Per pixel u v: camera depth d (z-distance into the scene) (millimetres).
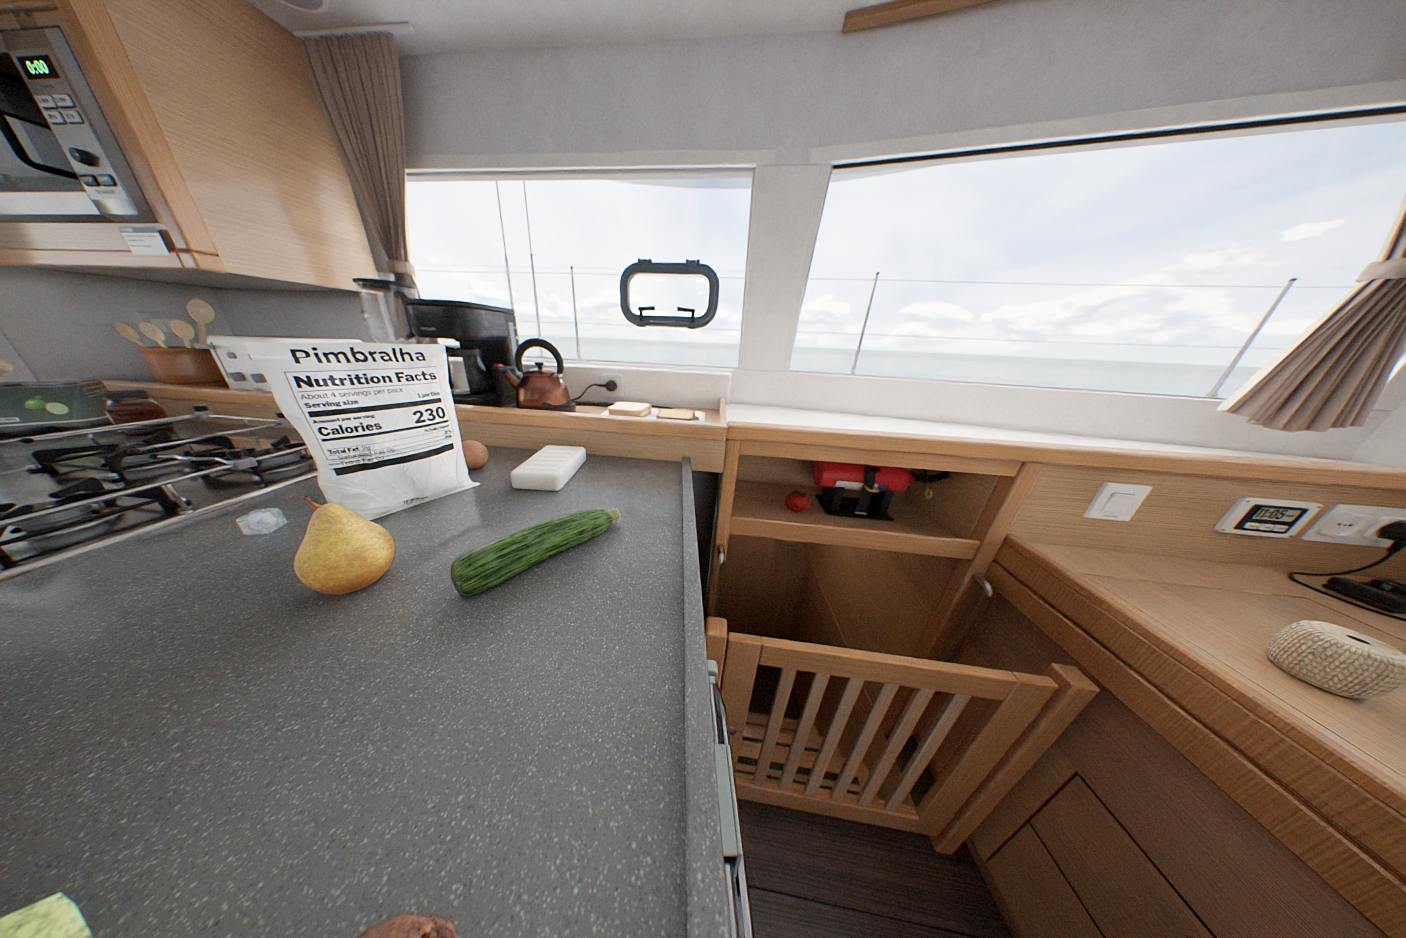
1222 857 403
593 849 166
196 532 400
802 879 727
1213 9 565
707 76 766
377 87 791
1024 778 643
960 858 768
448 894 151
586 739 211
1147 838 468
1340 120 588
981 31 651
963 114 698
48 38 536
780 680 630
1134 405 782
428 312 734
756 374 1018
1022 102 667
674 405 1052
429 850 164
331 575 291
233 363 885
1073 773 564
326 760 196
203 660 250
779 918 677
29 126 592
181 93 630
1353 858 315
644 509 501
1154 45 596
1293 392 665
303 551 288
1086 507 660
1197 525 645
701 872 151
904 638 953
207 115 663
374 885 153
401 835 168
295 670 246
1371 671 380
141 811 172
